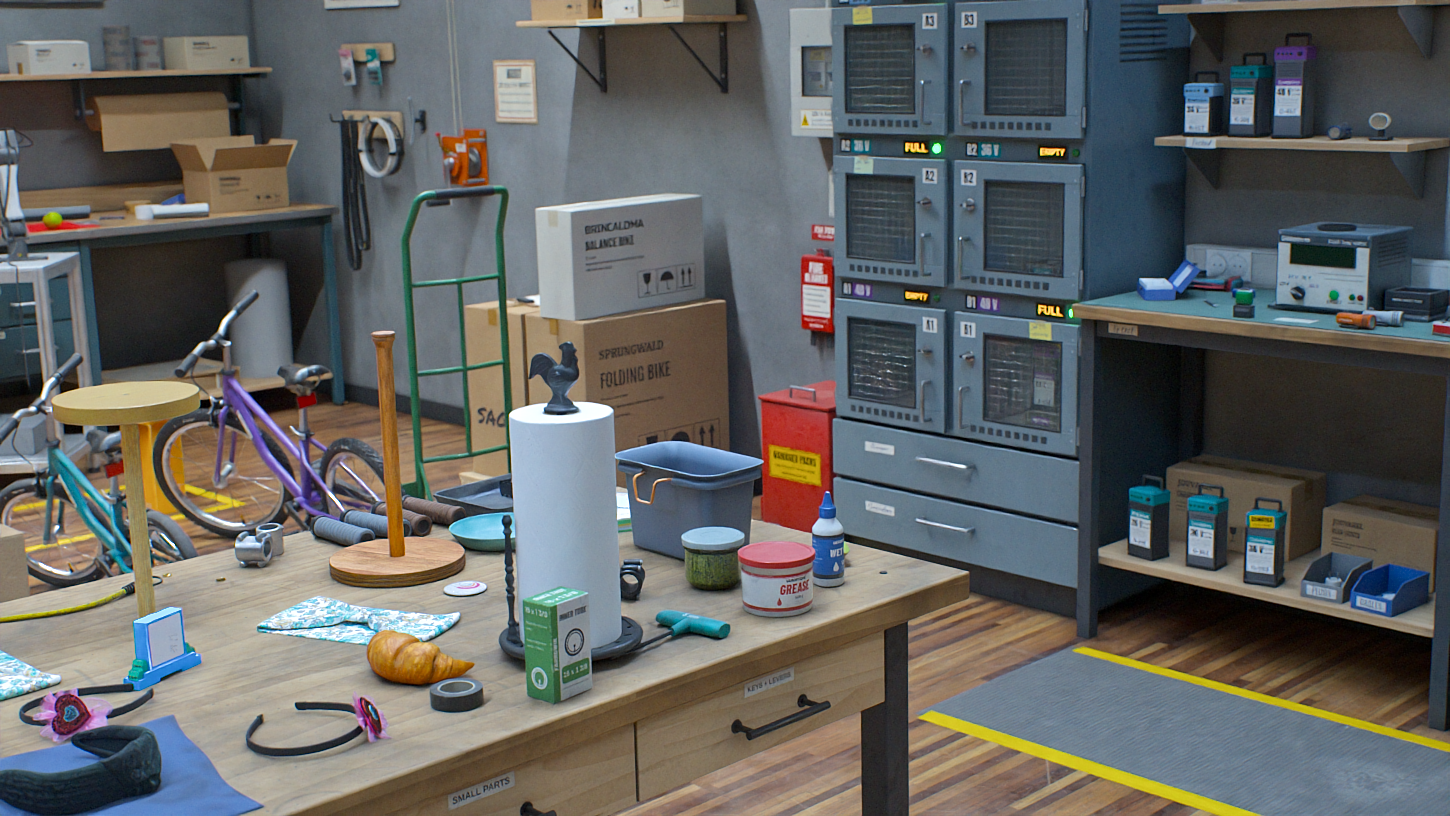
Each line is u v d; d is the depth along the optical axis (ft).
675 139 21.064
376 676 6.978
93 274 26.101
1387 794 12.390
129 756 5.878
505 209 18.585
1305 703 14.096
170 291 26.970
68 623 7.725
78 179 25.765
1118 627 15.973
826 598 7.802
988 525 16.585
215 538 19.606
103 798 5.813
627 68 21.463
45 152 25.384
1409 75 14.710
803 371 20.174
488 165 23.714
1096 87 15.152
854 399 17.535
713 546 7.843
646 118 21.365
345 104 25.893
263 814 5.752
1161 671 14.842
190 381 25.304
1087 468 15.408
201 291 27.323
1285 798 12.359
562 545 6.915
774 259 20.218
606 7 20.430
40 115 25.268
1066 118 15.265
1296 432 15.942
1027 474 16.168
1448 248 14.708
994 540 16.563
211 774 6.067
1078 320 15.586
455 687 6.727
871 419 17.417
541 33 22.501
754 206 20.310
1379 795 12.376
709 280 21.034
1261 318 14.107
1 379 23.119
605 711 6.669
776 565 7.495
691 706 7.185
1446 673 13.393
